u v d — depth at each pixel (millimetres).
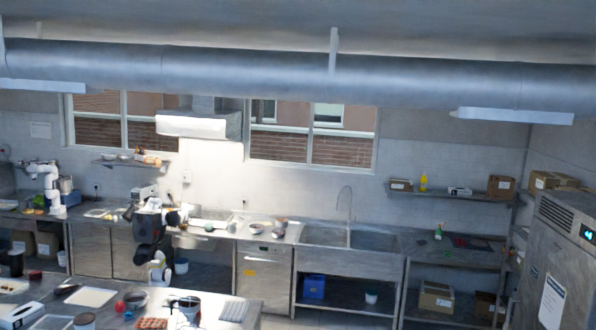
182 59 1663
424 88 1550
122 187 4965
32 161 4958
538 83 1492
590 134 3164
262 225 4366
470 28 1382
